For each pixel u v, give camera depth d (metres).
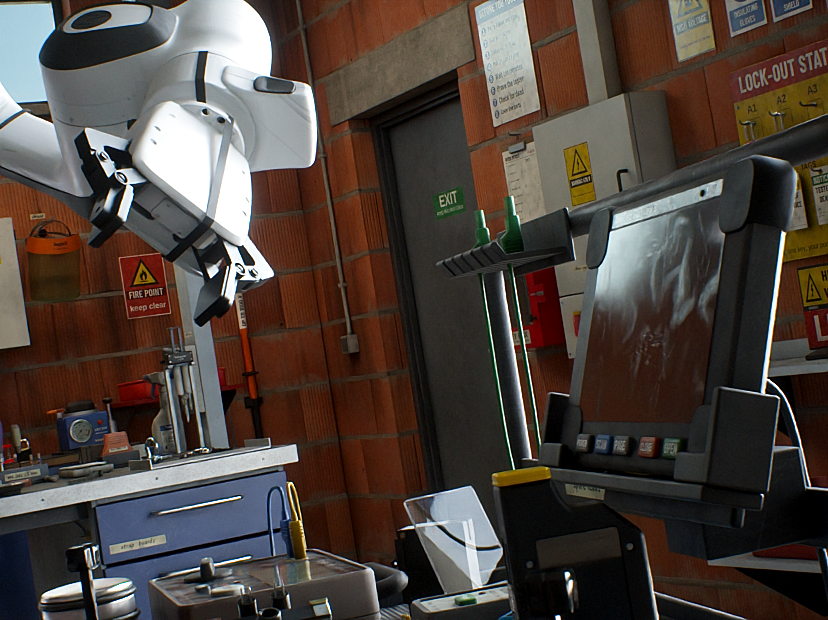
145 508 4.085
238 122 1.173
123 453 4.556
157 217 1.084
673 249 0.915
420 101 6.089
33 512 4.008
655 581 4.965
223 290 1.047
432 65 5.770
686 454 0.821
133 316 6.487
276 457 4.250
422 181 6.254
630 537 0.809
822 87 4.046
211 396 4.873
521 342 1.272
